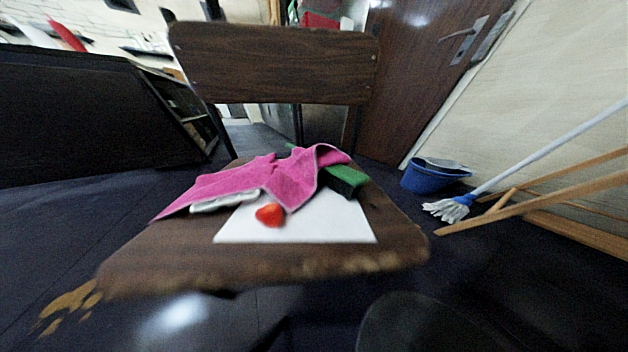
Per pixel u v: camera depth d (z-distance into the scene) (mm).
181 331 313
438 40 632
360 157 1427
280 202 182
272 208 166
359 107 352
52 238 526
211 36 245
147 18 2154
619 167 445
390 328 308
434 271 434
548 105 511
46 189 829
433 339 292
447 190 866
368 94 324
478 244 522
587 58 430
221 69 275
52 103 619
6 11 1714
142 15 2119
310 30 259
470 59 603
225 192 196
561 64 466
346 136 1584
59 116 650
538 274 429
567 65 458
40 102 603
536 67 505
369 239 153
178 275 121
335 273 129
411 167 780
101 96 673
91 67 646
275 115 2256
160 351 287
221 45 255
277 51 274
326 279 410
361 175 191
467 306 357
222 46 256
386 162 1212
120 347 291
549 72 488
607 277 423
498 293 383
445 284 402
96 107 687
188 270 124
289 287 391
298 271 127
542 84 507
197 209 167
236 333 311
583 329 322
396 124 1006
